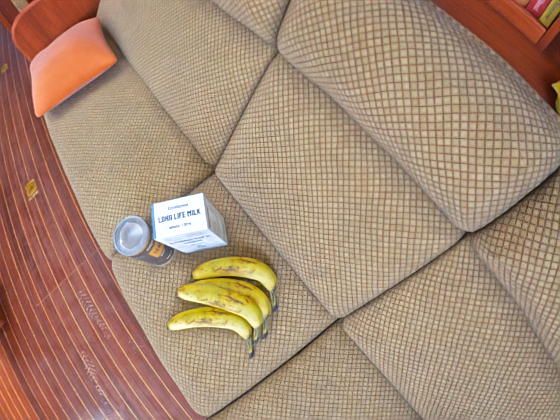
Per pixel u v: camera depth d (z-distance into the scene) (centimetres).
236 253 61.7
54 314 97.3
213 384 54.5
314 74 41.3
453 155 30.9
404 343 47.3
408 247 43.2
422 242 41.7
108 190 66.5
